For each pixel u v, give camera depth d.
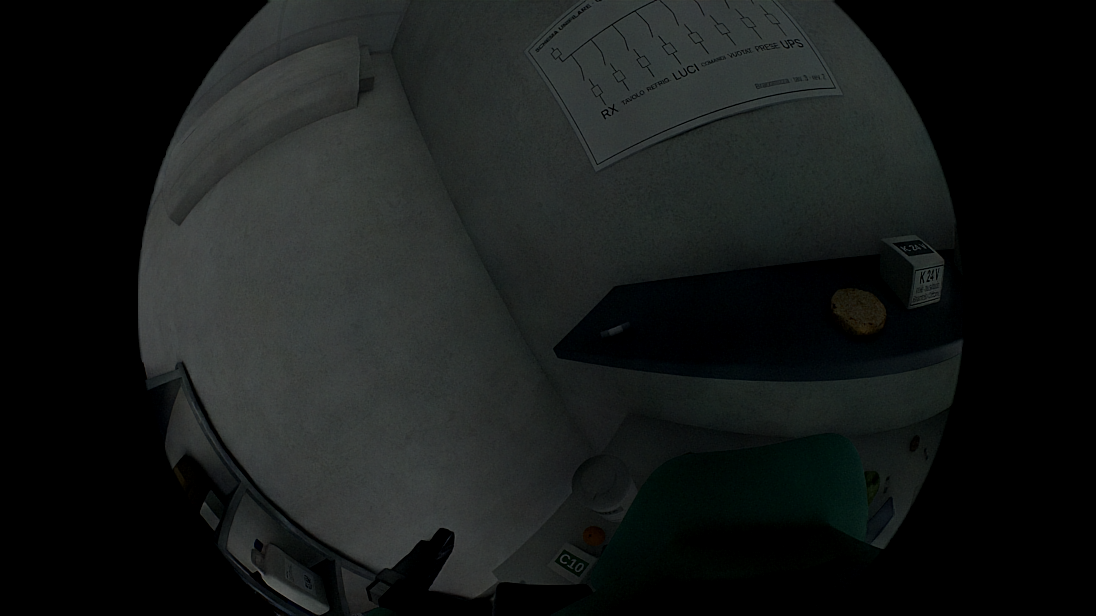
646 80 0.185
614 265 0.405
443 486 0.556
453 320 0.665
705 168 0.216
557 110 0.293
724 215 0.231
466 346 0.686
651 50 0.148
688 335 0.200
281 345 0.299
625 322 0.285
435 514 0.506
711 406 0.400
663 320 0.246
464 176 0.554
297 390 0.316
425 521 0.473
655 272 0.355
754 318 0.162
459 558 0.494
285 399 0.280
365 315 0.487
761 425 0.313
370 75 0.341
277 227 0.283
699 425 0.452
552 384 0.900
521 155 0.397
